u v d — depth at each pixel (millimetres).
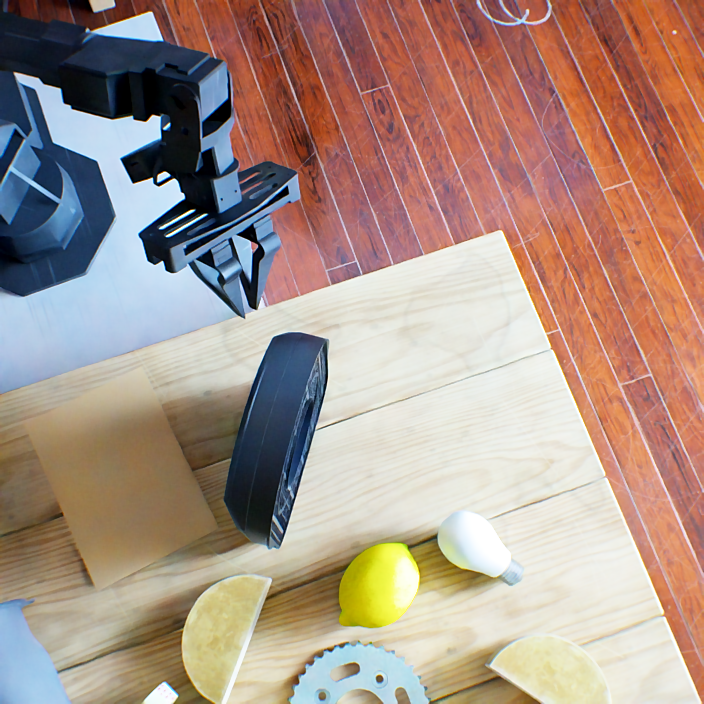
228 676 988
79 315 1201
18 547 1055
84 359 1185
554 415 1094
